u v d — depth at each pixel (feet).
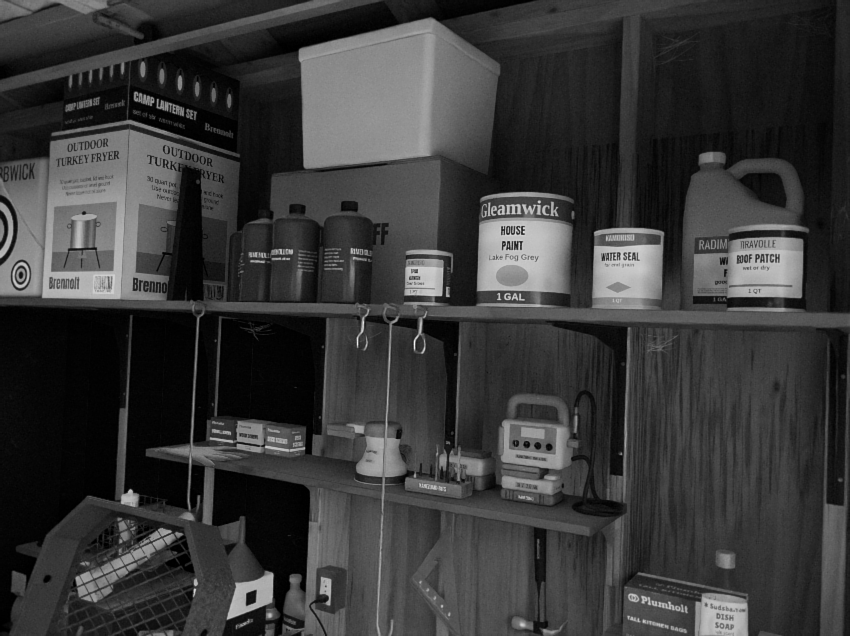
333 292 4.662
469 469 5.399
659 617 4.652
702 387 5.364
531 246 4.112
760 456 5.142
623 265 3.738
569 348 5.895
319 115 5.394
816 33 5.077
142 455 8.121
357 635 6.833
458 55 5.153
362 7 7.018
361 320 4.344
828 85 5.026
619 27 5.506
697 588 4.779
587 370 5.812
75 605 6.318
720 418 5.292
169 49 3.882
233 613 6.286
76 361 8.886
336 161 5.310
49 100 9.730
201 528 4.887
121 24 3.789
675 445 5.444
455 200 5.085
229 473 7.413
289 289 4.858
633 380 5.292
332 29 7.399
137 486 8.074
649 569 5.497
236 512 7.505
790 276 3.441
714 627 4.284
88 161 5.929
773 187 5.176
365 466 5.503
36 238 6.052
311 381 7.231
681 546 5.393
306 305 4.679
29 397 8.117
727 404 5.272
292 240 4.866
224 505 7.365
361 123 5.183
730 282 3.608
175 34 3.882
